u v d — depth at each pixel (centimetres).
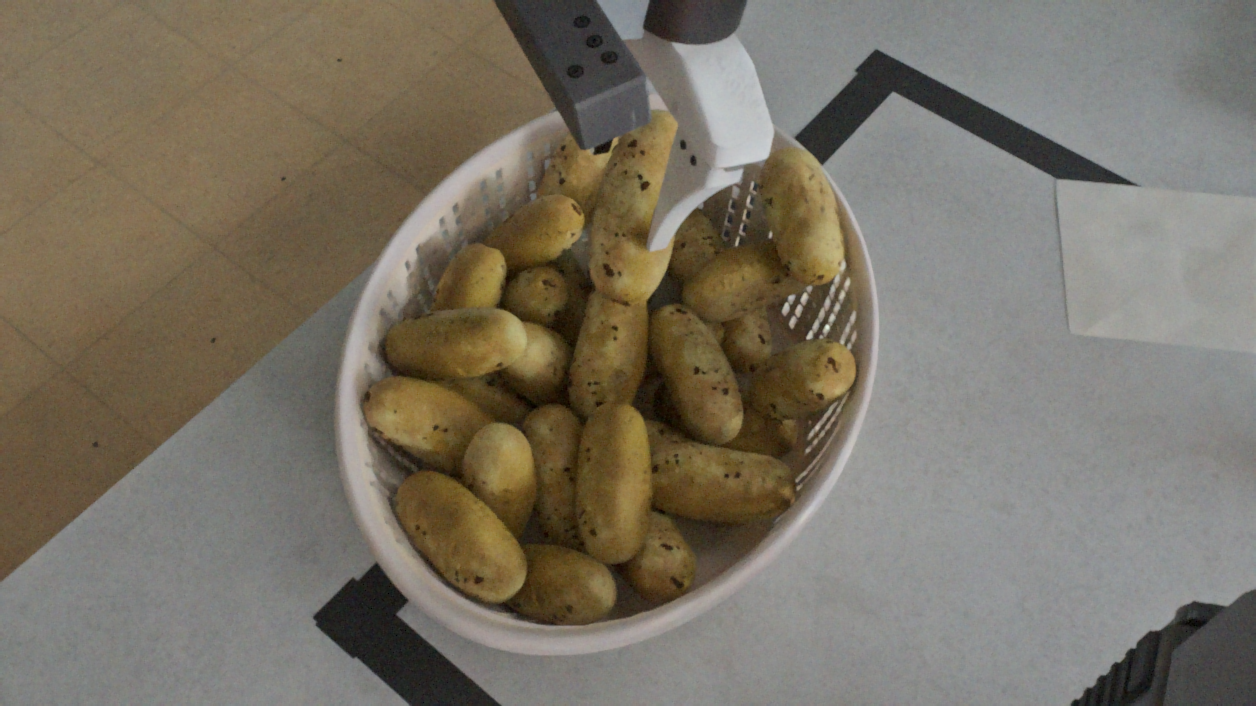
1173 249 87.0
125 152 204.1
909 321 83.8
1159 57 98.2
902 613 72.0
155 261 190.9
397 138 205.2
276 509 76.3
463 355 68.6
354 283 86.2
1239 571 73.2
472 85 212.1
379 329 72.7
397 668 70.4
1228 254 86.7
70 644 71.5
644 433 68.1
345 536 75.2
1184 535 74.6
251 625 72.0
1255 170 91.3
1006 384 80.9
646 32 48.1
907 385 80.9
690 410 71.0
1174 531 74.8
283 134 206.0
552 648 59.5
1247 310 84.0
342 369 68.5
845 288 74.2
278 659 70.8
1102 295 84.8
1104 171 91.3
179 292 187.4
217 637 71.6
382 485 68.4
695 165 48.5
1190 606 47.4
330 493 76.9
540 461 69.4
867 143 93.3
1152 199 89.7
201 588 73.4
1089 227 88.3
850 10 101.8
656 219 53.8
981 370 81.5
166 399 176.5
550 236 75.1
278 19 222.3
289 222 195.1
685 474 68.2
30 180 200.8
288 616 72.3
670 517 70.7
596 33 42.8
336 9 223.6
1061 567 73.5
